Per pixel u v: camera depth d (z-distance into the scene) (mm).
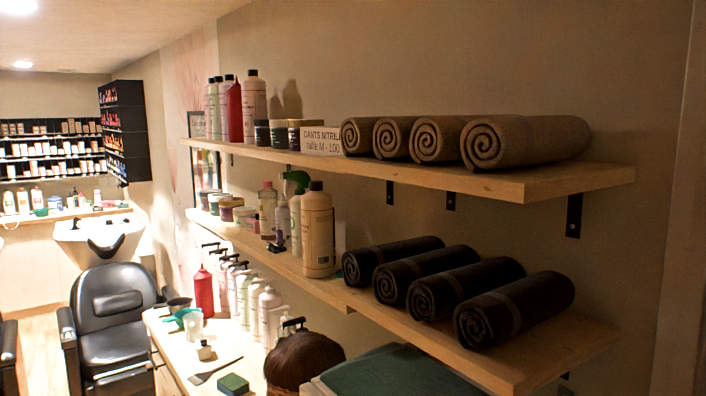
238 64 1913
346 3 1246
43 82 4362
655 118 665
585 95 744
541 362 644
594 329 737
